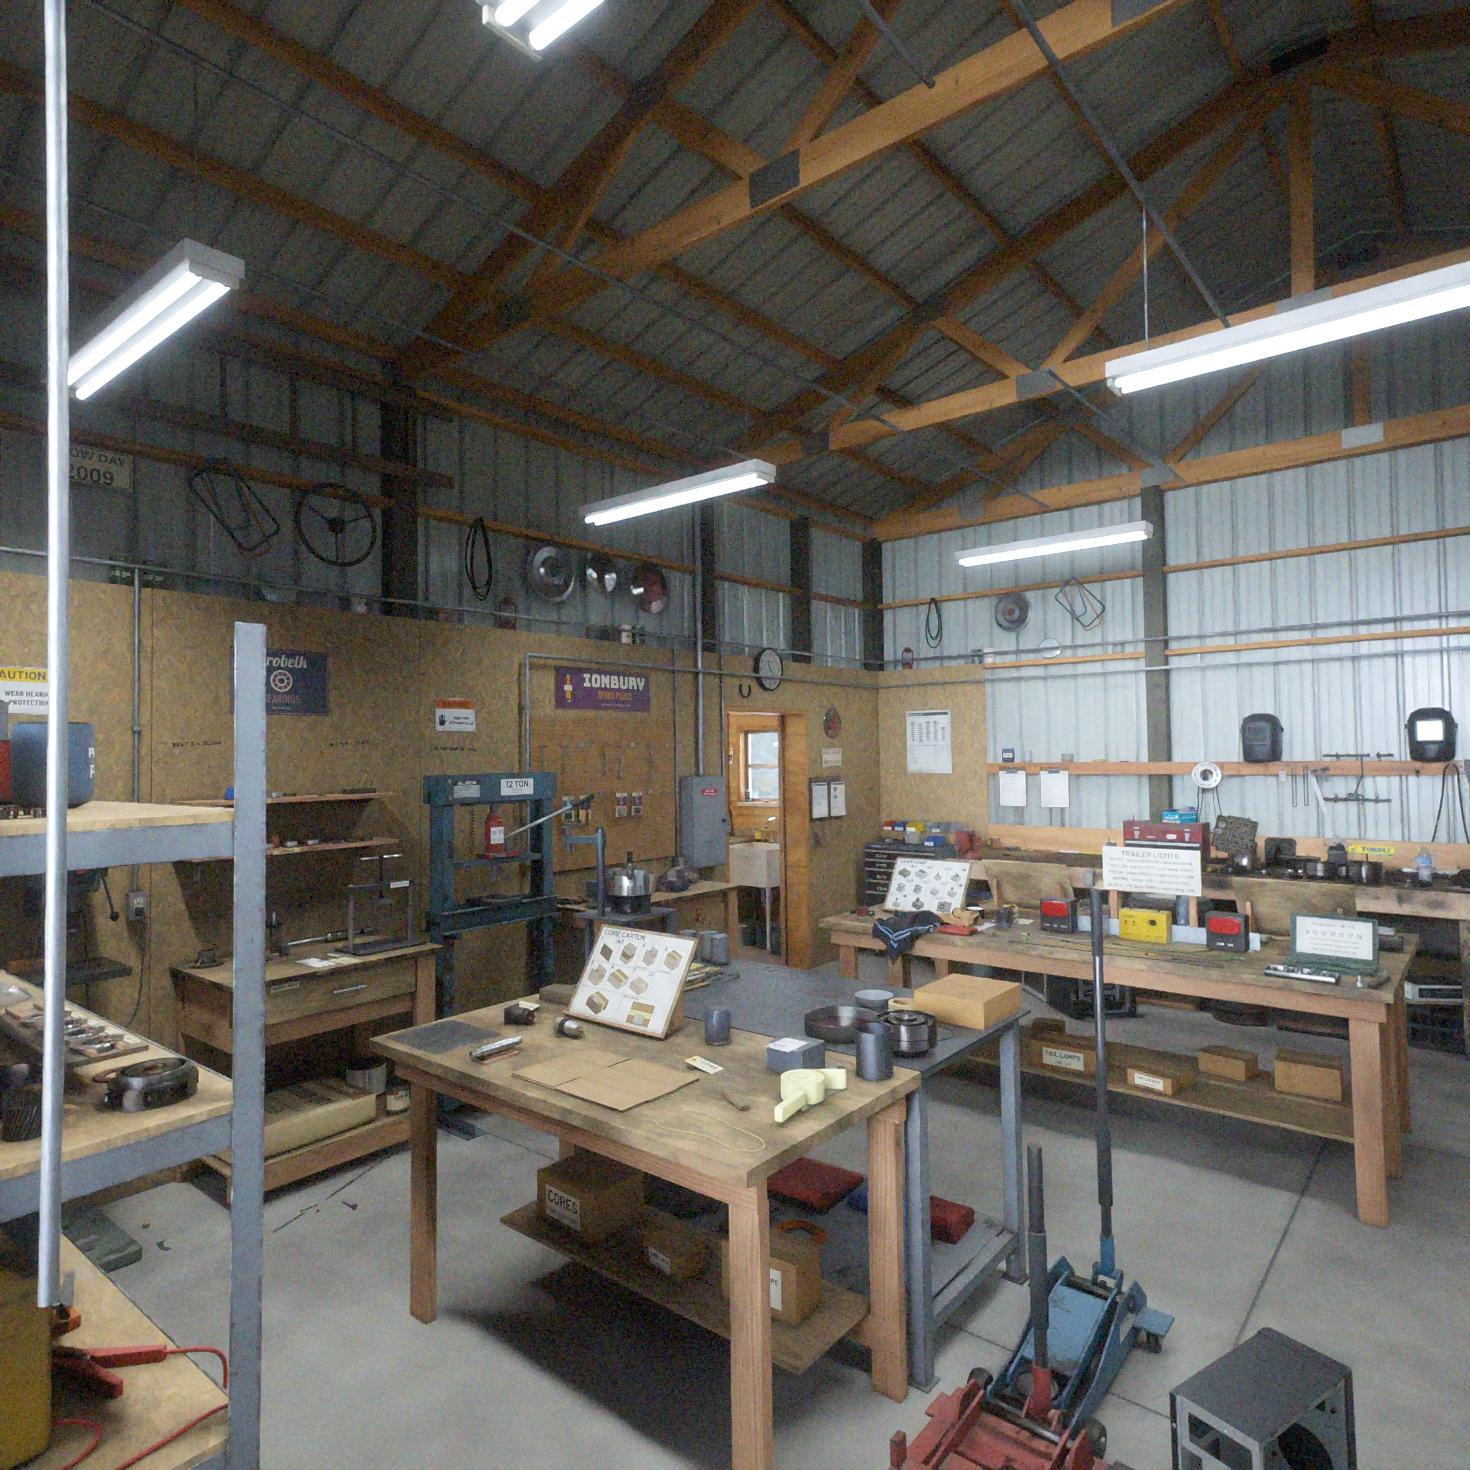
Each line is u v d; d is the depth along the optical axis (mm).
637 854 5910
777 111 4101
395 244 4214
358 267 4308
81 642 3654
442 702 4875
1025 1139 4114
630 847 5865
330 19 3269
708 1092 2370
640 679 6007
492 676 5125
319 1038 4326
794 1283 2448
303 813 4298
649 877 3478
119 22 2438
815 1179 3343
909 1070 2512
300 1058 4256
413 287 4504
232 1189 1155
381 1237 3364
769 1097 2330
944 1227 2975
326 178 3854
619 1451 2321
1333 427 6263
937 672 7932
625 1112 2247
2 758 1463
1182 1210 3479
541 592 5437
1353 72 4207
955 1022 2923
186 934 3907
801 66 3916
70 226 3775
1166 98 4622
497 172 3931
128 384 3949
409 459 4775
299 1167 3714
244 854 1176
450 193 3177
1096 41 2570
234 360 4263
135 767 3764
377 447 4790
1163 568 6829
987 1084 4790
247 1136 1170
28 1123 1062
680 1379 2579
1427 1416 2425
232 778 4064
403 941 4223
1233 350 3050
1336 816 6217
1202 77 4557
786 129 4193
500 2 1623
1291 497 6409
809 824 7429
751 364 5798
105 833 1064
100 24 3111
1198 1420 1917
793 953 7444
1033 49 2677
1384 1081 3750
